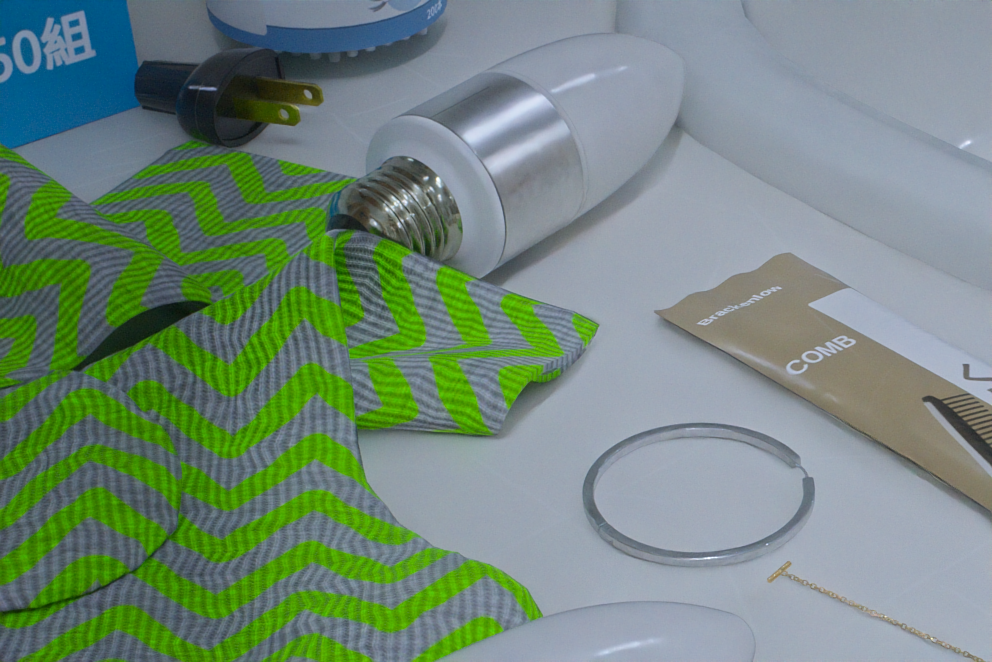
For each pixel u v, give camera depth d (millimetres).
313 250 469
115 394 452
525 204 512
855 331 502
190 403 458
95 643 400
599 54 541
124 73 588
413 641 393
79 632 403
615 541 442
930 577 439
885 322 506
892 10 772
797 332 501
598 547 443
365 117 598
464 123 505
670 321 509
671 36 613
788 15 714
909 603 432
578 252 542
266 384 460
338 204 494
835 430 481
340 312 464
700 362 502
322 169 572
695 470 467
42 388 452
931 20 792
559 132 520
